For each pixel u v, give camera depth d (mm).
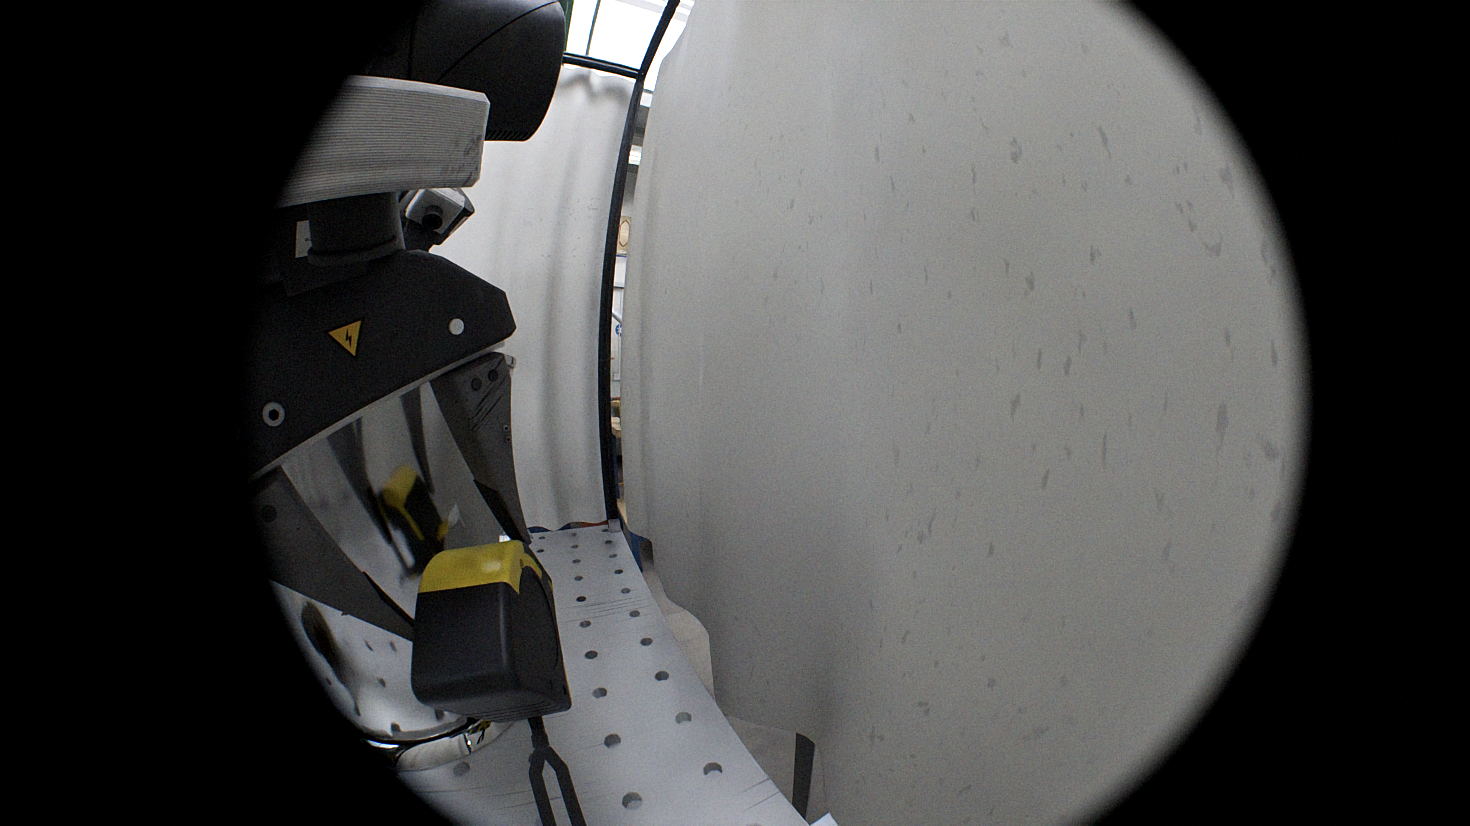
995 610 69
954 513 77
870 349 108
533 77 63
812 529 159
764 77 157
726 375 172
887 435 96
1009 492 69
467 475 152
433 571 84
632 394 489
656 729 165
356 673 69
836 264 142
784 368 162
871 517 104
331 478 77
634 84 497
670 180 308
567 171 475
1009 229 65
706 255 185
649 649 251
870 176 98
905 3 68
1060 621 57
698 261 256
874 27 80
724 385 173
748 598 174
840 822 97
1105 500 53
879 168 92
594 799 102
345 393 51
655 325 323
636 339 480
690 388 273
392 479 104
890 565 92
